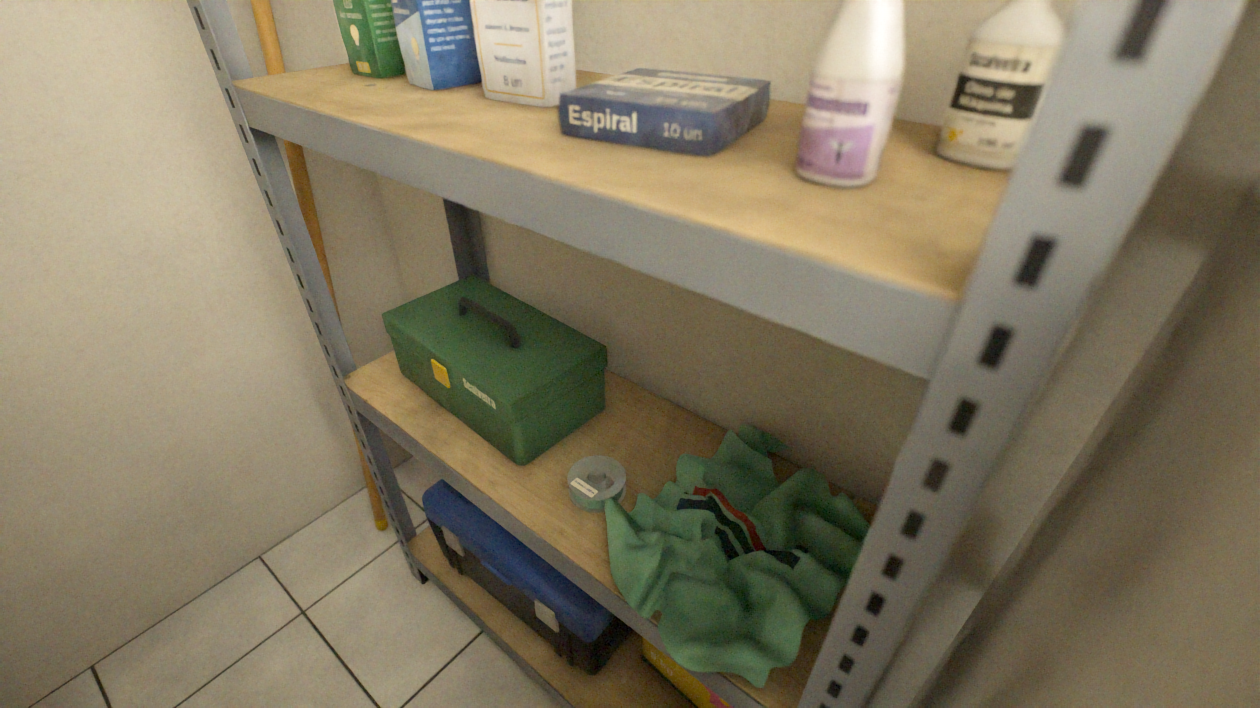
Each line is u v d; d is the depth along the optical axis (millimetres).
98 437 910
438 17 537
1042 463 539
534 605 898
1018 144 348
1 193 725
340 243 1103
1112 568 292
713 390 783
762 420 750
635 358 858
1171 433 301
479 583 1040
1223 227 384
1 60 680
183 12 797
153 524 1026
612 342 876
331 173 1039
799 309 284
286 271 1043
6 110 700
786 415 719
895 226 291
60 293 808
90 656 1025
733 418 783
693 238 306
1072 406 498
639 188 337
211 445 1054
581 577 617
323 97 552
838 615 369
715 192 331
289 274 1049
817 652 532
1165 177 391
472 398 723
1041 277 207
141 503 997
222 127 884
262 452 1138
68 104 743
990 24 332
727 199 322
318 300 805
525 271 936
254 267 997
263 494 1174
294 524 1260
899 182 344
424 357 776
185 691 996
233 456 1095
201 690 997
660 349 813
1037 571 449
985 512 601
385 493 998
